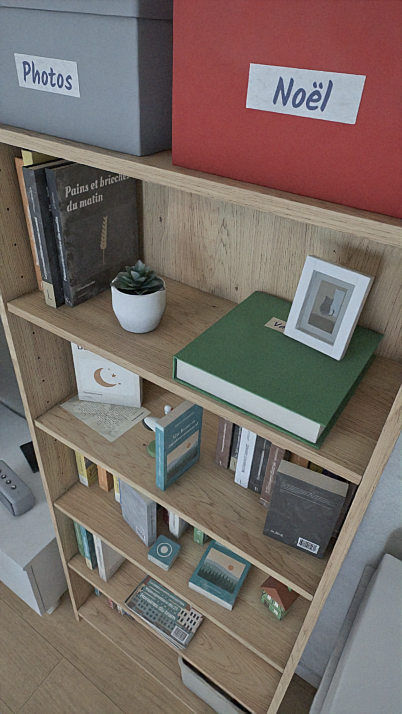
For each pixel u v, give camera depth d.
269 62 0.416
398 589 0.861
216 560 1.083
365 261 0.713
